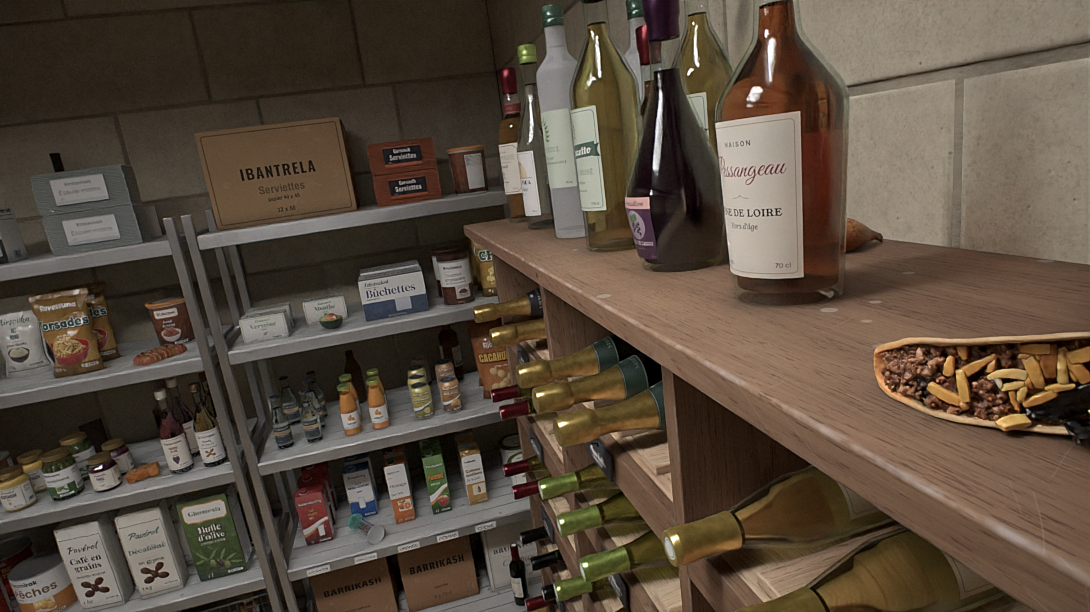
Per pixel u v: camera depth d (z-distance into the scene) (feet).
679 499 1.819
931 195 1.831
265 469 6.122
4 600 6.077
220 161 5.750
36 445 6.851
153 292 6.861
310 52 6.790
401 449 7.213
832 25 2.082
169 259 6.834
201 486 5.992
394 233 7.424
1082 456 0.684
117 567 6.124
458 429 6.572
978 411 0.777
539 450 3.895
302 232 5.771
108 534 6.085
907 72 1.832
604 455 2.454
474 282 7.438
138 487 5.914
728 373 1.067
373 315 6.280
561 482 3.061
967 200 1.717
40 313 5.540
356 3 6.811
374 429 6.571
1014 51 1.514
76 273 6.620
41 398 5.468
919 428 0.795
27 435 6.807
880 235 1.953
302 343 5.973
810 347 1.133
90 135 6.403
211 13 6.468
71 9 6.139
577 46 4.515
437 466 6.978
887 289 1.435
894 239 2.000
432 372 7.891
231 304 7.010
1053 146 1.465
